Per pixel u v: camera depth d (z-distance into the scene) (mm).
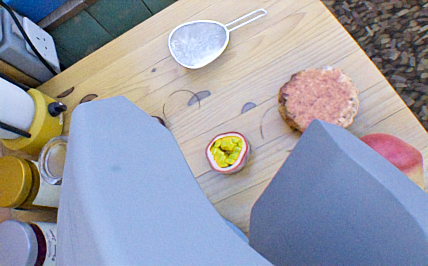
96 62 574
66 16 681
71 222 73
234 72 440
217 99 438
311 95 345
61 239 92
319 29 400
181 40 504
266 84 411
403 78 1013
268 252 118
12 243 382
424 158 286
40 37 626
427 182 277
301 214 104
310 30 406
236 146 373
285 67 406
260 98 408
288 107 353
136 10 739
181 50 497
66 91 582
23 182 413
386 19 1118
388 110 322
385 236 72
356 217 83
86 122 87
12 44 541
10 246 382
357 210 83
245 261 51
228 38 445
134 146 78
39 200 439
